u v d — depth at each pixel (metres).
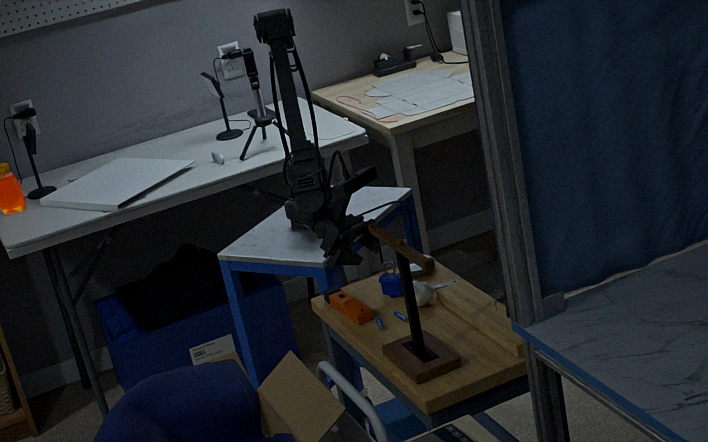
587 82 1.750
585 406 3.165
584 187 1.791
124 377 3.595
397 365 2.014
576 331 1.721
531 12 1.673
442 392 1.913
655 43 1.767
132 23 3.655
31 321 3.785
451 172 4.286
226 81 3.834
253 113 3.772
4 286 3.717
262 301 3.582
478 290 2.187
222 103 3.590
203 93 3.813
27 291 3.752
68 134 3.668
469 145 4.286
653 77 1.784
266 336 3.621
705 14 1.793
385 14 4.003
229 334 3.566
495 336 2.029
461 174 4.306
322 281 2.618
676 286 1.793
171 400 2.022
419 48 4.092
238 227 3.995
